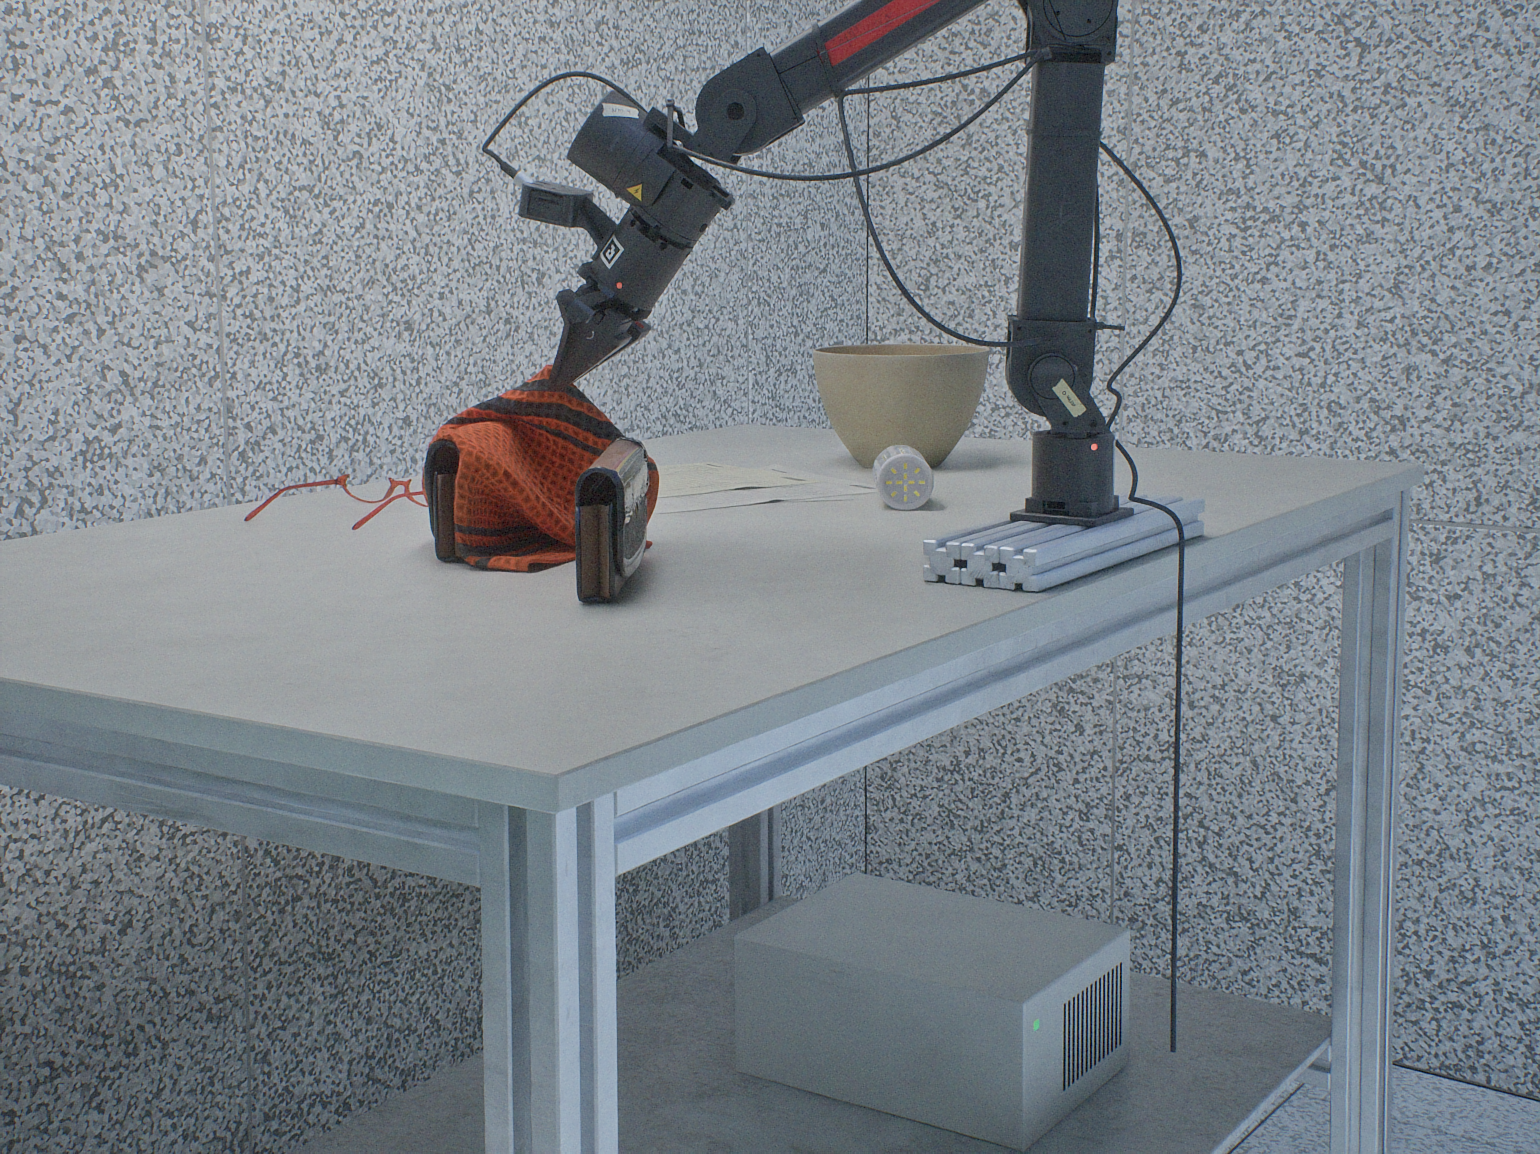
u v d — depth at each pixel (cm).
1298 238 264.6
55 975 196.3
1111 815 290.4
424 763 102.9
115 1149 203.9
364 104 218.4
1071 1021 199.6
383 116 220.7
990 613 136.6
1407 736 264.9
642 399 260.8
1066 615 144.7
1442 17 251.7
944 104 291.0
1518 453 252.8
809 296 289.8
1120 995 209.1
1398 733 216.2
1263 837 277.7
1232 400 272.2
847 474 208.4
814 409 293.3
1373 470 208.0
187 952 208.7
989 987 194.4
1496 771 259.2
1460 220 253.3
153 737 114.0
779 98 151.5
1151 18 272.2
